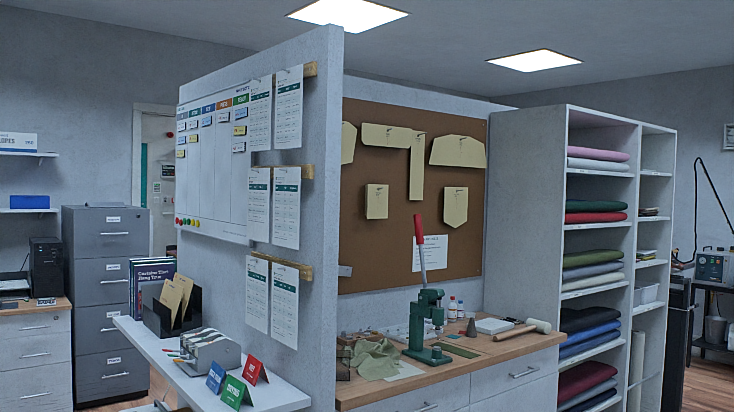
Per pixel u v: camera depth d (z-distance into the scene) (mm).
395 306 2232
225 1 3306
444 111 2361
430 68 5074
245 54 4487
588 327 2561
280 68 1573
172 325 1933
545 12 3344
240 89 1752
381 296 2180
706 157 4597
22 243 3516
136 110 3935
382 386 1564
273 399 1398
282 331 1470
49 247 3189
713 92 4542
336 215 1407
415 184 2226
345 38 4108
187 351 1628
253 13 3538
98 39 3752
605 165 2509
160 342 1856
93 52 3736
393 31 3885
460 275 2463
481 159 2472
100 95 3784
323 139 1384
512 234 2451
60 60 3604
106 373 3314
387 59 4761
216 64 4330
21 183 3495
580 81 5423
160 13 3558
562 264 2316
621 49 4134
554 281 2273
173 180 8210
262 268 1567
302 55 1469
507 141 2471
